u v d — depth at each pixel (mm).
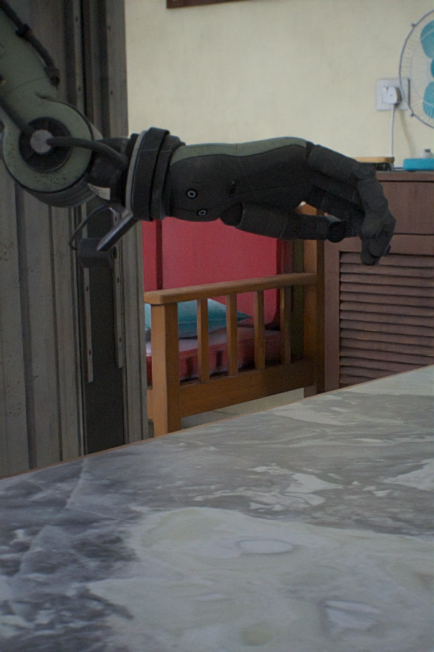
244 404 4200
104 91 1182
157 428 3392
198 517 687
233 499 722
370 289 3352
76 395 1147
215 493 736
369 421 929
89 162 847
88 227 1152
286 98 3879
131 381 1284
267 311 3856
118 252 1221
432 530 659
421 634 516
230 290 3491
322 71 3778
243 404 4203
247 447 851
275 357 3844
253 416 951
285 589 572
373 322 3374
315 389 3891
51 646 508
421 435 881
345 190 879
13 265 1061
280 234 898
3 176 1047
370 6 3634
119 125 1236
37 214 1047
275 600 558
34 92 846
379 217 844
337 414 955
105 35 1171
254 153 855
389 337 3341
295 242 3950
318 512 694
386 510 696
